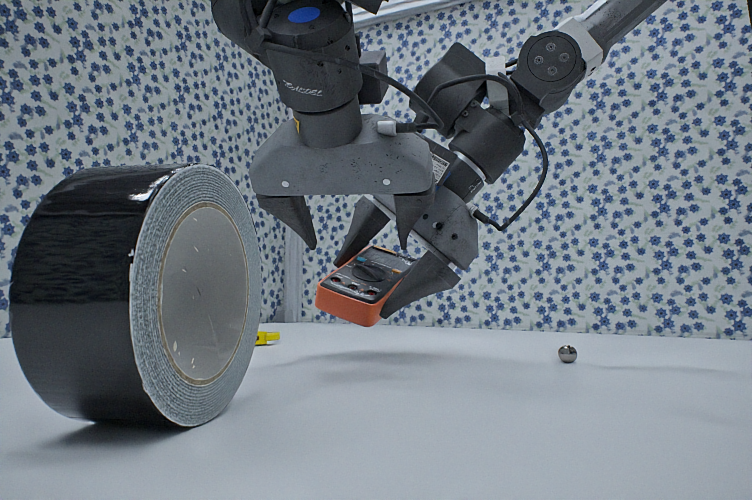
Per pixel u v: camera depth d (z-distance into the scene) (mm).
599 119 1008
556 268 1019
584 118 1019
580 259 1002
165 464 191
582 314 993
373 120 424
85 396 216
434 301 1120
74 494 163
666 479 183
